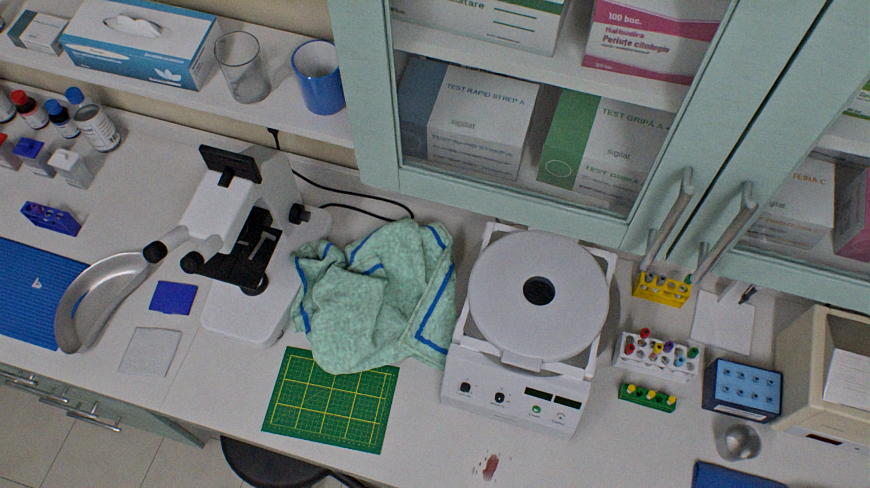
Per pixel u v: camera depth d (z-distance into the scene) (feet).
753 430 4.248
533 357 4.001
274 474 5.432
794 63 1.803
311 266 4.747
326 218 5.009
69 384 4.631
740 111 2.002
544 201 2.738
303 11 3.861
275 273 4.810
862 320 4.186
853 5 1.613
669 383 4.620
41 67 3.955
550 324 4.081
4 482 7.168
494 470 4.364
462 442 4.446
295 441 4.450
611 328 4.156
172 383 4.628
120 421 6.963
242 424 4.500
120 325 4.811
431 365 4.660
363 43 2.224
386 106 2.478
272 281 4.783
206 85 3.851
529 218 2.854
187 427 6.463
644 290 4.805
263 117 3.750
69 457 7.281
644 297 4.889
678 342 4.751
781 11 1.682
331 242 5.105
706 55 1.881
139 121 5.394
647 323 4.814
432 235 4.814
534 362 3.989
